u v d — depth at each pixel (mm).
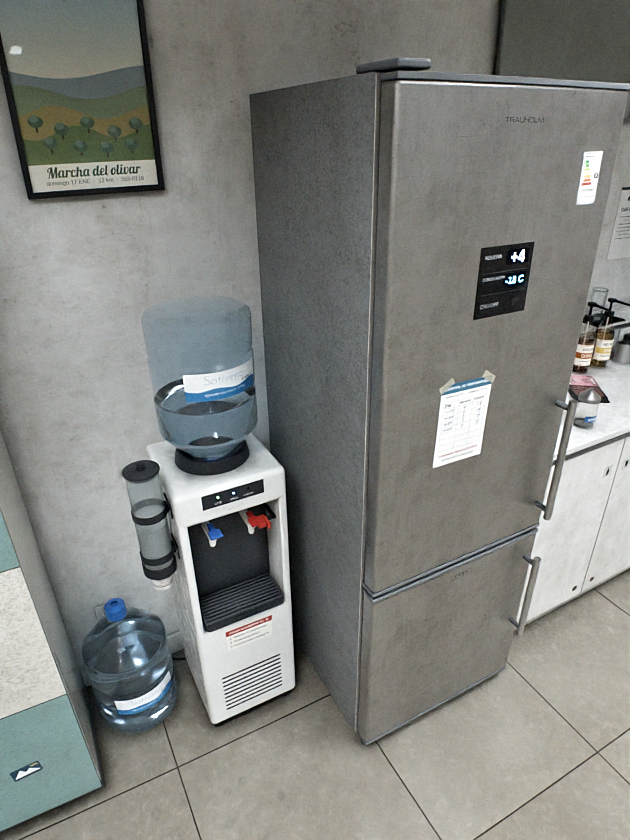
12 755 1359
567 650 2060
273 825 1550
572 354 1369
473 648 1757
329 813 1576
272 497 1491
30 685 1297
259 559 1716
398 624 1499
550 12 1689
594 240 1237
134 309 1514
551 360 1340
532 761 1692
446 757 1714
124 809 1592
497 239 1102
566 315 1297
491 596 1673
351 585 1501
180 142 1393
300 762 1712
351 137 1017
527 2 1639
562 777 1646
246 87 1411
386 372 1110
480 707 1864
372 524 1307
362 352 1165
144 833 1533
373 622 1443
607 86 1072
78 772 1490
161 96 1330
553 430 1465
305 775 1676
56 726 1387
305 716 1852
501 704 1871
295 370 1501
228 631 1624
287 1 1370
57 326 1438
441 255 1053
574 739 1750
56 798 1493
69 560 1737
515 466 1450
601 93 1073
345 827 1541
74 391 1528
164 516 1406
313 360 1386
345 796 1617
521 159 1048
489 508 1473
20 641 1235
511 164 1041
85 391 1543
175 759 1727
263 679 1792
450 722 1819
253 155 1420
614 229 2294
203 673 1659
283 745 1763
